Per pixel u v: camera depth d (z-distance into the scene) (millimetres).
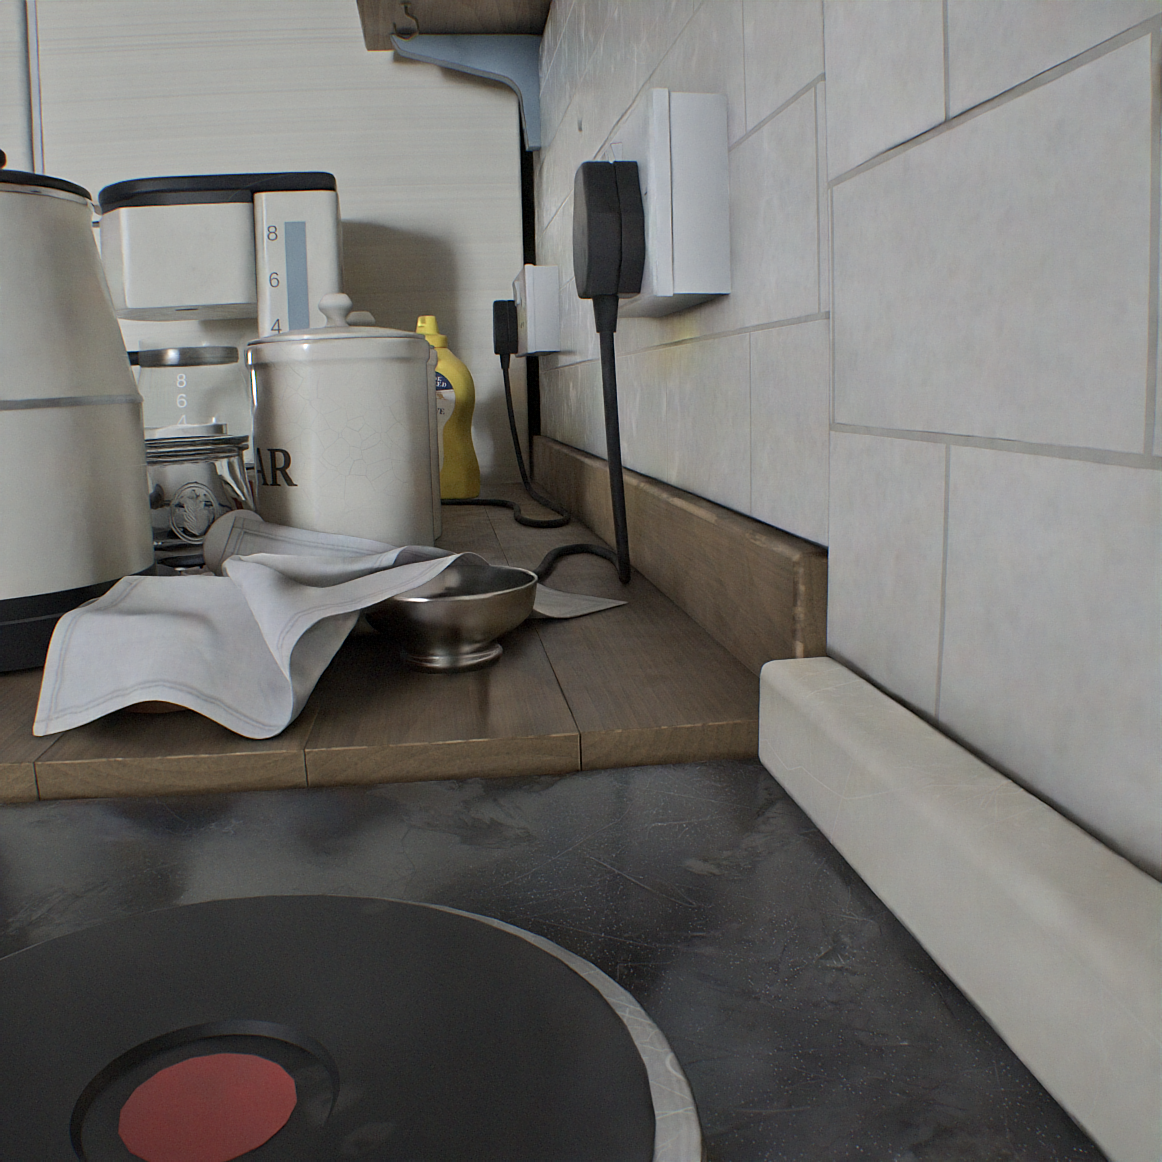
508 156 1207
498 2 981
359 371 571
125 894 242
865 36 273
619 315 532
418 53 1066
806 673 298
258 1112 155
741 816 285
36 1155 141
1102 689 190
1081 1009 149
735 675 397
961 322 236
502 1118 152
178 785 320
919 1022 185
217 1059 169
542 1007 183
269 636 344
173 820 288
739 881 247
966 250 231
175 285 940
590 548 695
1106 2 170
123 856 263
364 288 1212
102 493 455
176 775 320
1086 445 191
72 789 315
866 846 235
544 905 238
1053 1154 148
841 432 316
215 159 1158
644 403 619
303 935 209
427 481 624
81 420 441
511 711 360
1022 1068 169
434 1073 164
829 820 259
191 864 259
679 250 419
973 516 238
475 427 1262
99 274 470
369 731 341
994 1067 170
